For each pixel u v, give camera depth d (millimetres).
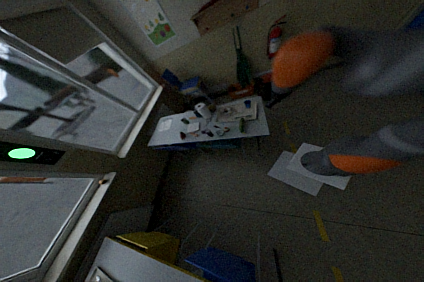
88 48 1315
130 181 1504
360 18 1359
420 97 1260
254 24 1464
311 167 757
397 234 867
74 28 1233
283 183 1316
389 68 202
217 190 1560
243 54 1819
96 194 1181
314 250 975
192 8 1356
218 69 2091
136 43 1751
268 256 1057
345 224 987
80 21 1289
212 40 1658
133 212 1402
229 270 634
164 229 1550
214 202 1491
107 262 907
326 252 946
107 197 1262
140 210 1480
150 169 1802
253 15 1385
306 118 1626
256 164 1547
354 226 963
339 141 512
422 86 197
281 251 1043
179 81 2218
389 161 364
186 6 1343
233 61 1935
